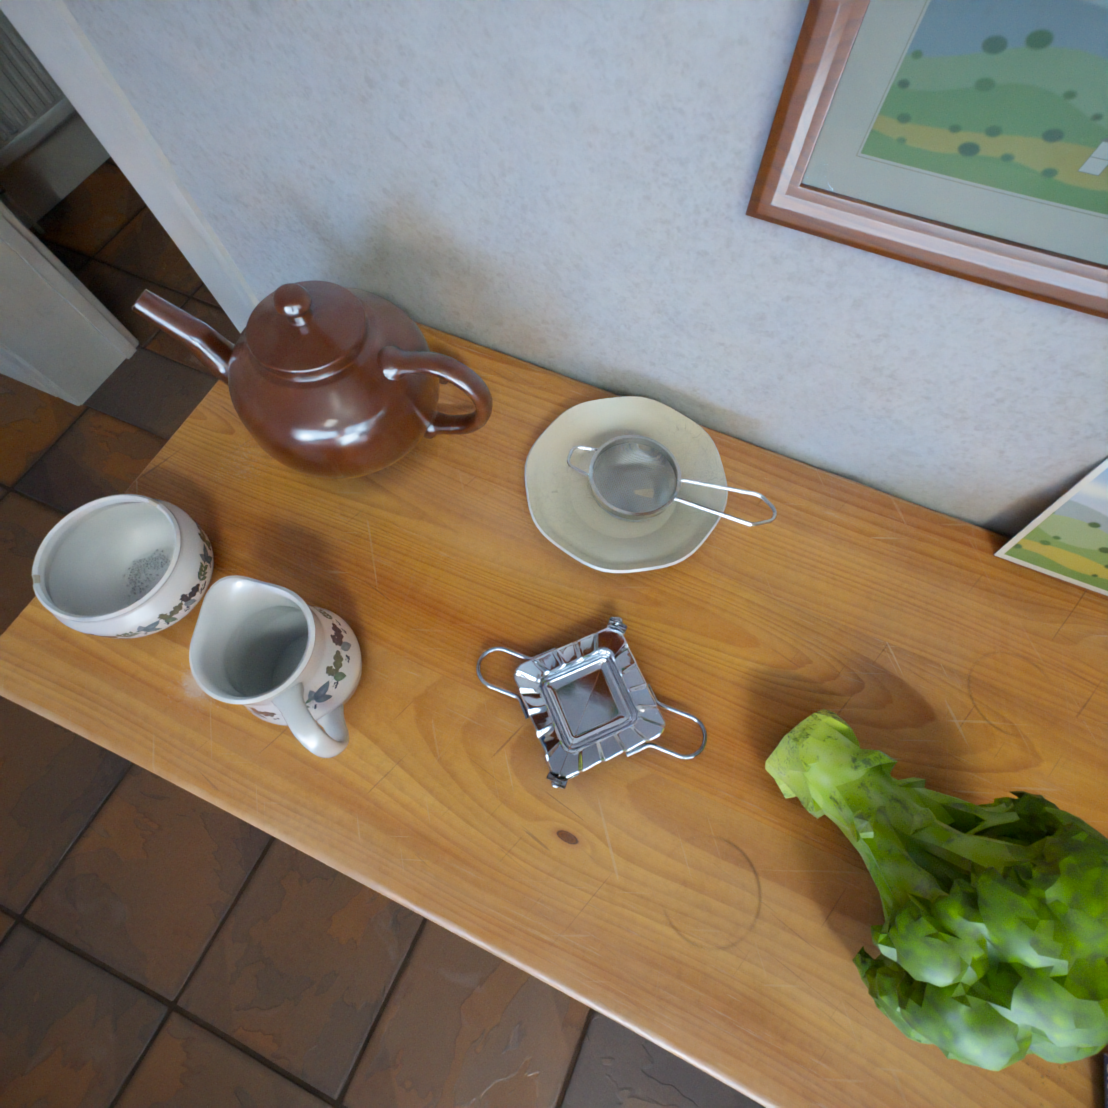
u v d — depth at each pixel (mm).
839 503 480
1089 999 246
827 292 362
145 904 1056
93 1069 973
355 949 1028
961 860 298
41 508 1348
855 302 360
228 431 507
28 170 1625
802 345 404
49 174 1668
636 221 375
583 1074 963
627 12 282
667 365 477
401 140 397
